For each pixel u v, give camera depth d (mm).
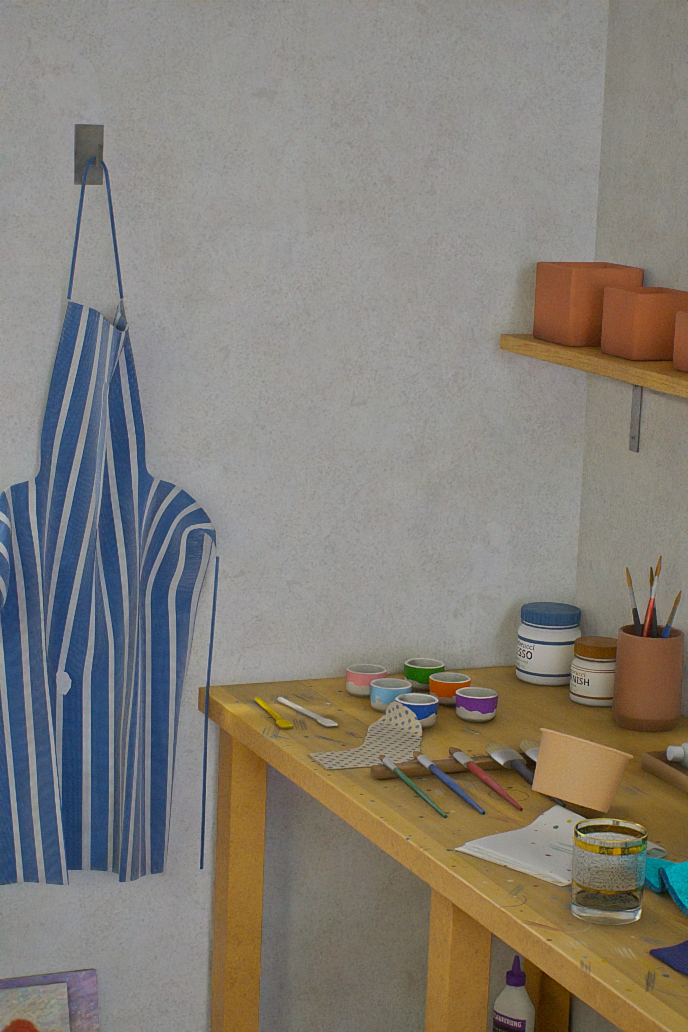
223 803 3386
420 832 2761
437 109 3383
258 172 3294
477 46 3390
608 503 3514
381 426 3439
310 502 3416
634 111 3404
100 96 3187
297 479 3402
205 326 3305
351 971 3584
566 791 2796
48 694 3229
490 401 3501
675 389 3001
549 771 2810
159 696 3342
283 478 3393
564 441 3562
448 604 3535
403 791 2917
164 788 3350
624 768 2827
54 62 3154
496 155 3432
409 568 3498
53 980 3373
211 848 3454
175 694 3352
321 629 3460
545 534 3578
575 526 3596
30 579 3232
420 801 2879
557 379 3538
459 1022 2735
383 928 3592
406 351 3433
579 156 3485
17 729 3271
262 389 3355
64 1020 3354
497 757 3003
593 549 3560
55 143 3174
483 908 2557
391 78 3347
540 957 2440
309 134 3314
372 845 3558
